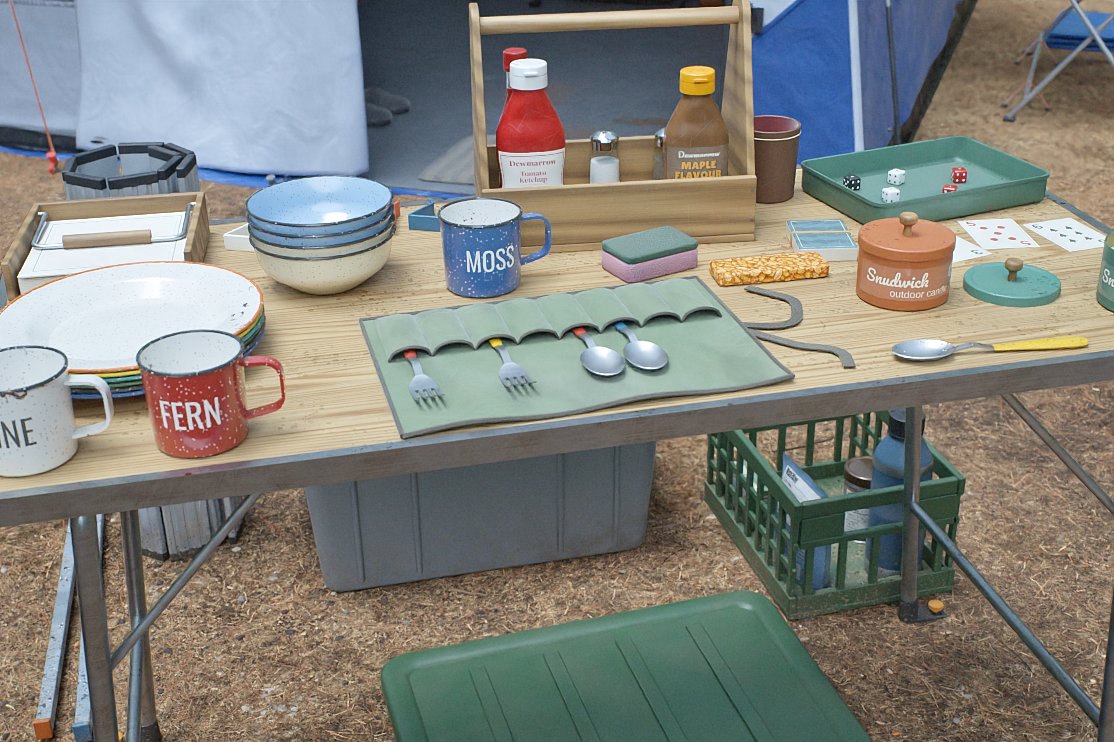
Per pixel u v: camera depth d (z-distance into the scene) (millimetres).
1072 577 2230
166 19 4020
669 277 1520
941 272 1419
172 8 4020
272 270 1466
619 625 2105
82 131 4208
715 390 1275
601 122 4444
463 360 1343
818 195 1717
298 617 2175
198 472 1171
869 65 3689
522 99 1542
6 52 4268
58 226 1597
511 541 2256
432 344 1364
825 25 3438
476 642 2071
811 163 1752
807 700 1953
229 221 1696
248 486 1184
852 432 2458
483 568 2270
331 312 1456
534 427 1228
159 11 4019
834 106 3481
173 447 1188
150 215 1623
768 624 2096
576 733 1902
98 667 1273
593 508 2261
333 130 3885
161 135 4108
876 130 3796
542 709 1947
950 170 1799
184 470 1174
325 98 3864
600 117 4493
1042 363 1318
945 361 1328
